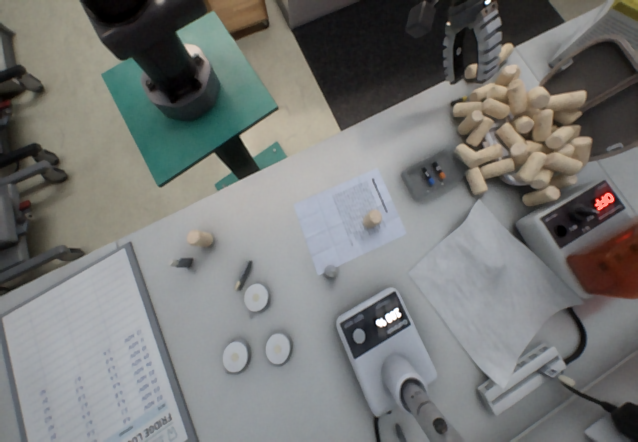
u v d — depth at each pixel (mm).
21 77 1327
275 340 316
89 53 1497
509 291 343
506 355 324
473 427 309
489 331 334
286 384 317
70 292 336
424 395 223
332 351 327
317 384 318
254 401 313
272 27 1558
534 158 336
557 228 314
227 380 318
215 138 486
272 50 1518
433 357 327
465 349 328
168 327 331
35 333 324
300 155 389
